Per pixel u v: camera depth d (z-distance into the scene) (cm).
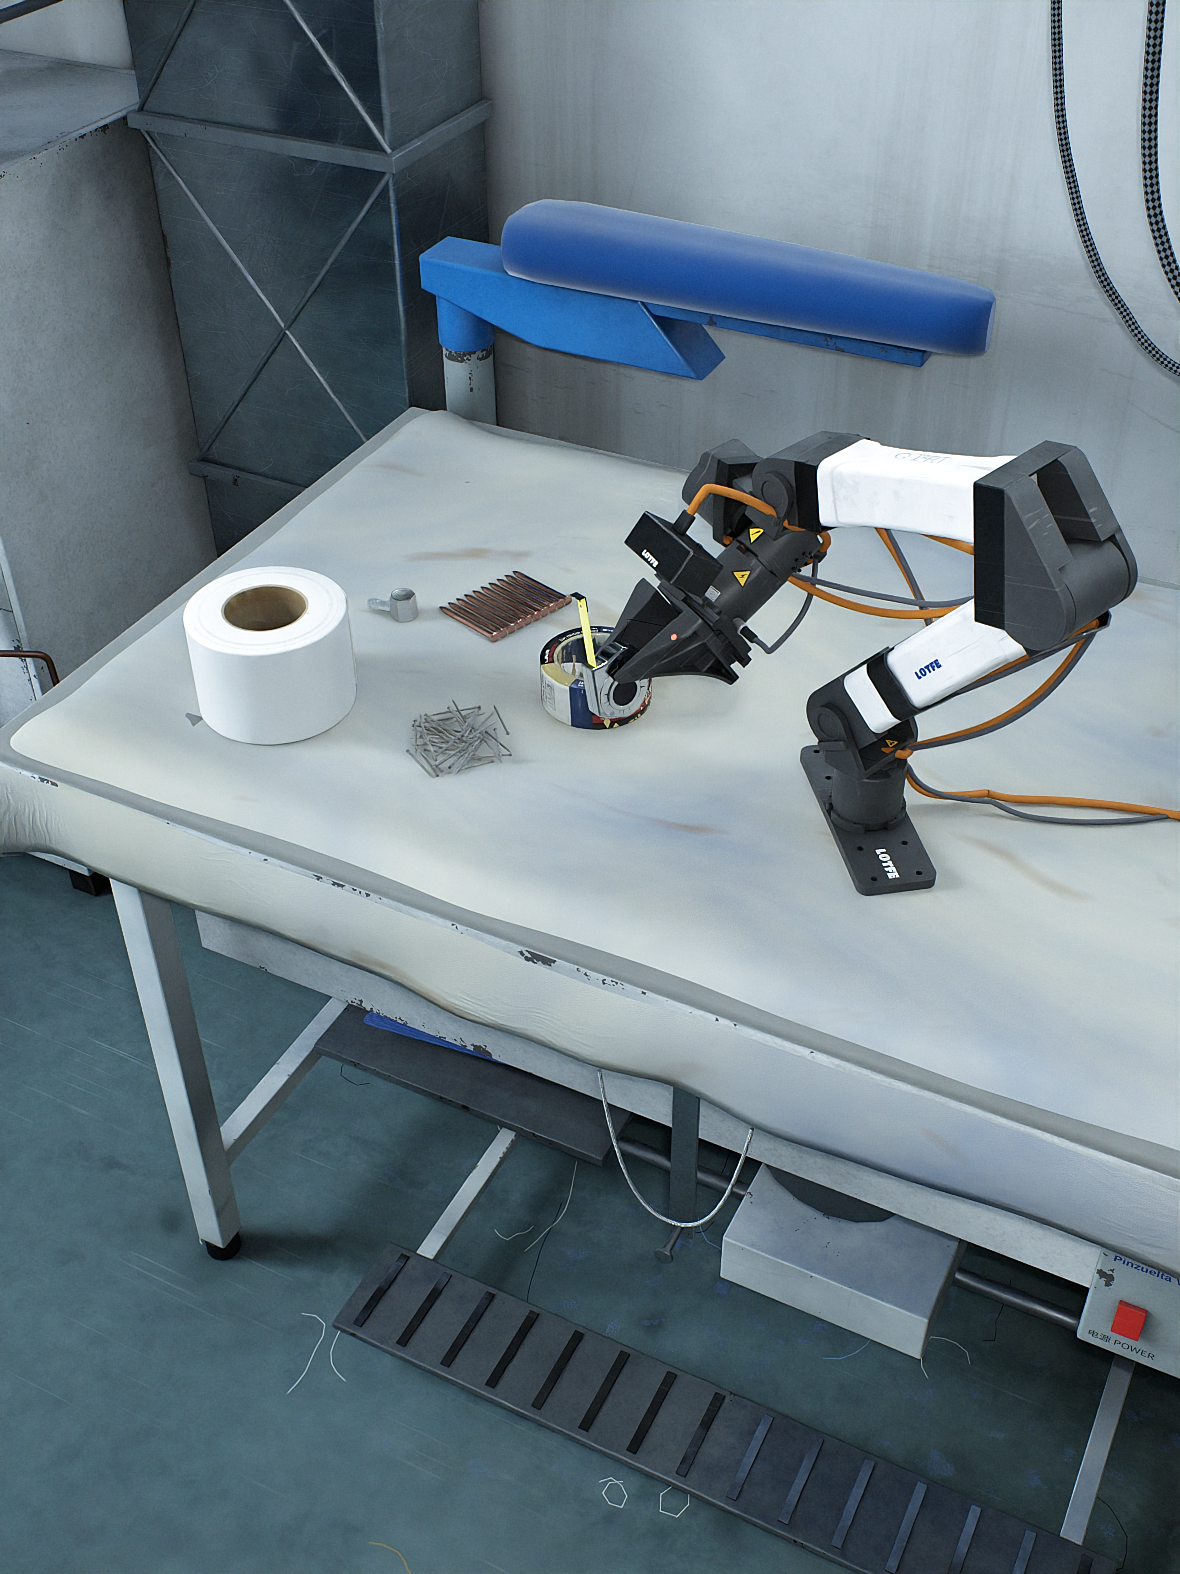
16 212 212.2
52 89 233.0
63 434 230.9
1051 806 154.5
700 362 201.3
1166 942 140.8
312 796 155.7
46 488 230.8
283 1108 237.7
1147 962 139.0
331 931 151.9
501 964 144.8
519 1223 222.2
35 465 227.7
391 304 218.4
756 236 195.3
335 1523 191.0
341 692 164.2
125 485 245.3
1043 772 158.4
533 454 205.4
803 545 143.5
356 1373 205.5
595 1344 199.8
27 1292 214.9
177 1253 219.2
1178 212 191.1
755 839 151.4
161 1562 187.7
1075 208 158.6
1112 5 182.2
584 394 242.0
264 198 218.1
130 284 234.4
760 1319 210.7
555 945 141.4
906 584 183.8
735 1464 188.0
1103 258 197.8
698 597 140.9
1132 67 184.8
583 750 161.7
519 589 182.7
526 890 144.9
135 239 232.8
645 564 187.5
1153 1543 188.2
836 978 136.8
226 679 158.7
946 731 163.4
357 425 232.7
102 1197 226.2
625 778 158.3
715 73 206.5
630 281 192.6
